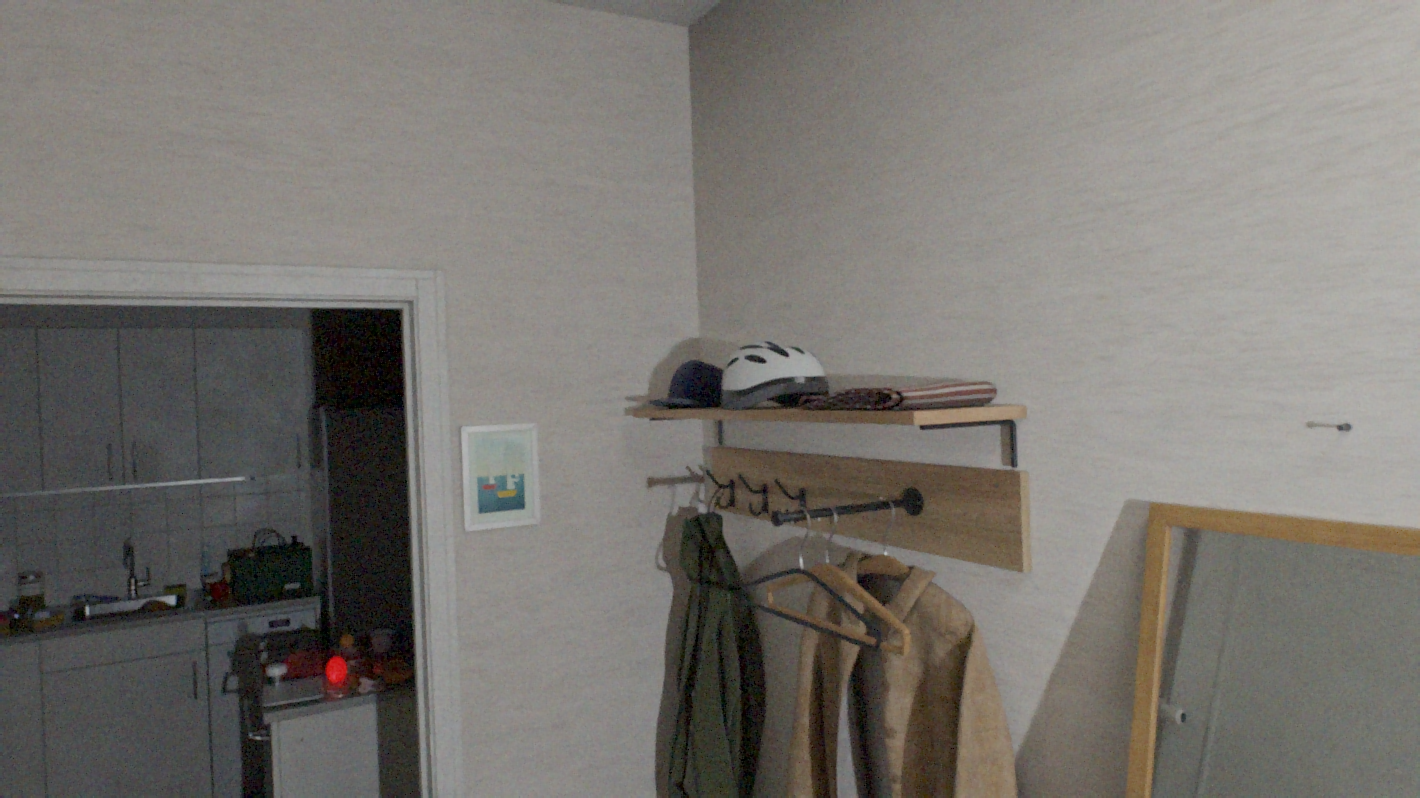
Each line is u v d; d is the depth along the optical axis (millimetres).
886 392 1393
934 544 1609
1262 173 1111
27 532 4210
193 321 4549
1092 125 1319
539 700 2168
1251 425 1134
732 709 2131
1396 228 989
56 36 1722
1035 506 1435
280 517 4724
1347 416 1038
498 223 2130
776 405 2061
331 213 1954
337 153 1961
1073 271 1356
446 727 2051
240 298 1883
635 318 2298
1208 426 1182
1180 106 1200
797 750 1801
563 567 2200
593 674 2235
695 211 2377
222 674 4074
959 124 1547
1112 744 1327
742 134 2160
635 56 2304
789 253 2006
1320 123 1052
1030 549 1441
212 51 1848
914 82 1640
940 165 1590
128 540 4259
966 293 1547
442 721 2046
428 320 2039
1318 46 1051
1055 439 1396
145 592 4433
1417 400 978
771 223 2064
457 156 2085
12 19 1690
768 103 2057
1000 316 1483
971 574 1561
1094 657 1348
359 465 4299
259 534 4676
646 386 2311
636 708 2290
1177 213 1209
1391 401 999
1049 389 1403
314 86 1940
